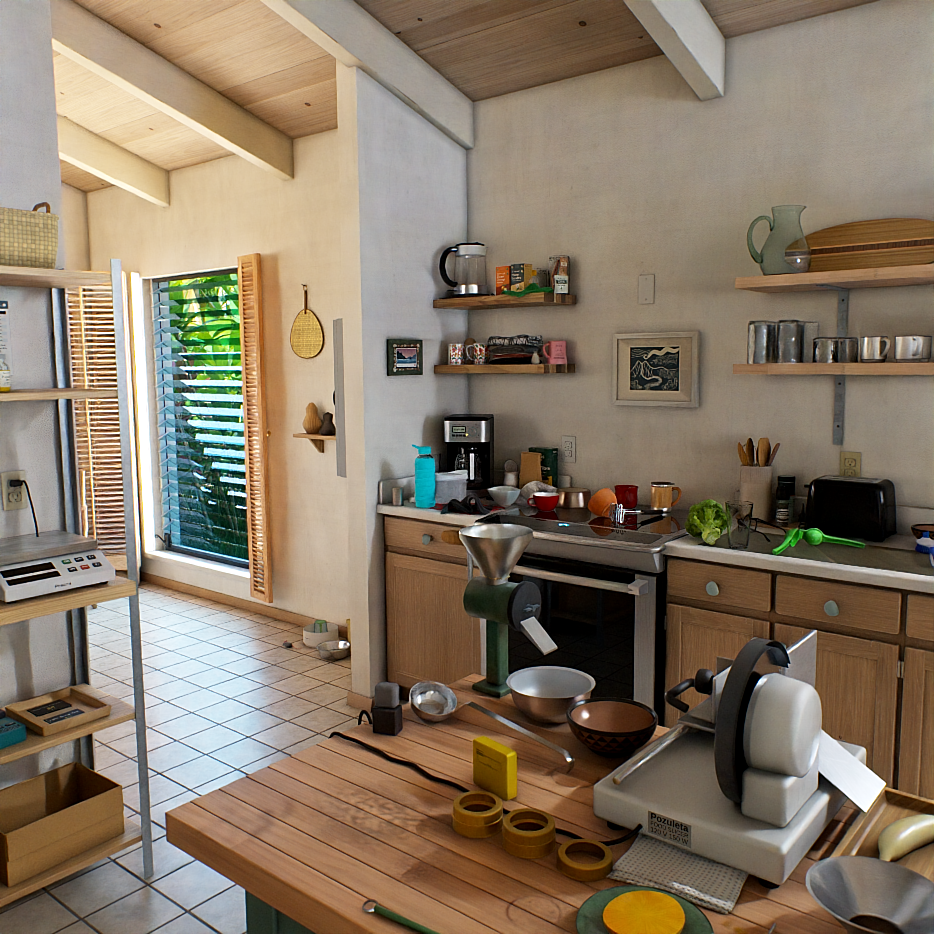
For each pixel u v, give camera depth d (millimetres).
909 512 3001
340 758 1394
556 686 1610
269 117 4549
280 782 1316
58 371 2652
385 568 3842
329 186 4613
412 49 3704
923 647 2479
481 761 1286
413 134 3812
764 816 1070
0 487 2565
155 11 3759
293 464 5019
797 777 1080
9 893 2304
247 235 5087
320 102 4296
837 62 3032
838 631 2625
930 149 2876
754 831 1053
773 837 1039
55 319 2635
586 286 3750
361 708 3849
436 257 3980
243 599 5448
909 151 2916
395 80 3643
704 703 1374
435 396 4037
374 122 3628
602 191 3658
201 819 1211
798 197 3157
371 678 3830
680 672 2956
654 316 3562
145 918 2416
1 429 2557
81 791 2726
